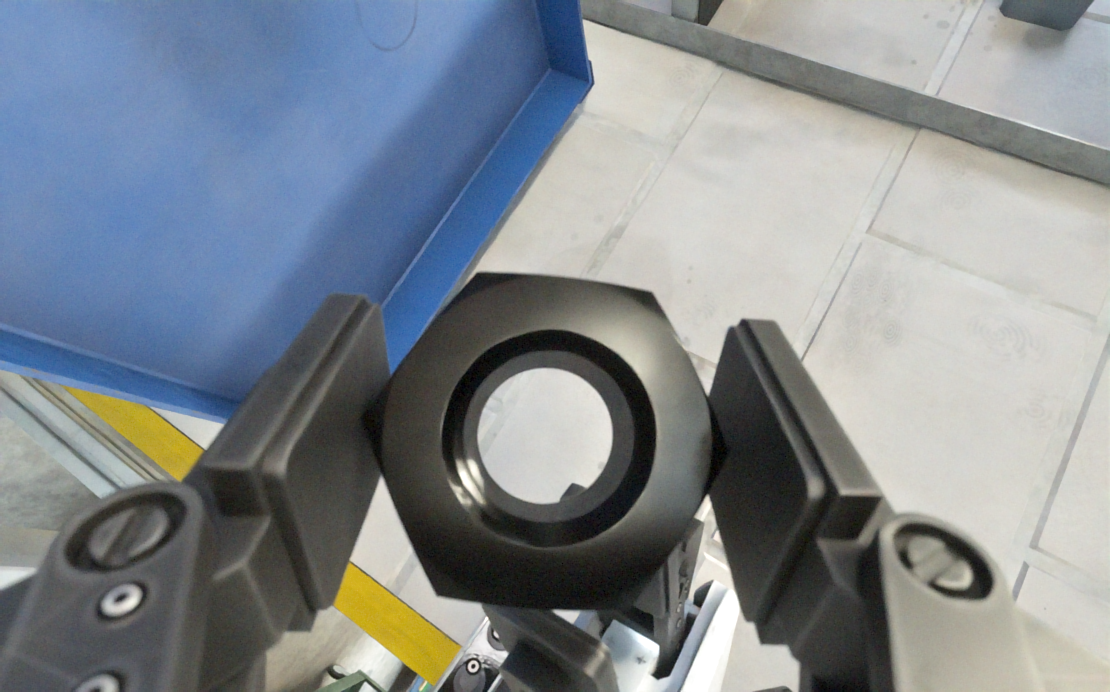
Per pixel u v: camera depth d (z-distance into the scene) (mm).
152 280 317
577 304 85
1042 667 53
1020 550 420
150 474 587
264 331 405
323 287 436
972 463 439
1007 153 517
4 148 236
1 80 226
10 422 1015
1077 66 535
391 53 389
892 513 67
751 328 87
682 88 598
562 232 564
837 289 504
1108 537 409
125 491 54
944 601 51
